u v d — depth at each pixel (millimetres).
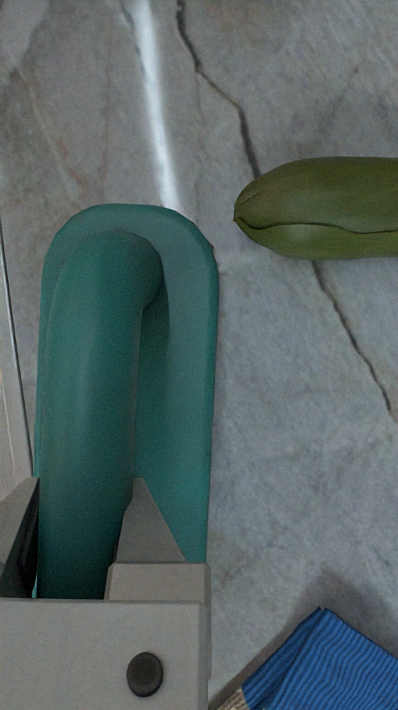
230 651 230
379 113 224
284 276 227
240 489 229
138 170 229
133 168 229
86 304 132
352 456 227
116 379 133
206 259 187
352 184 188
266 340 228
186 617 95
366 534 227
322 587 228
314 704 214
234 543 229
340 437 227
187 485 188
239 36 227
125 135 229
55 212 231
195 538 188
